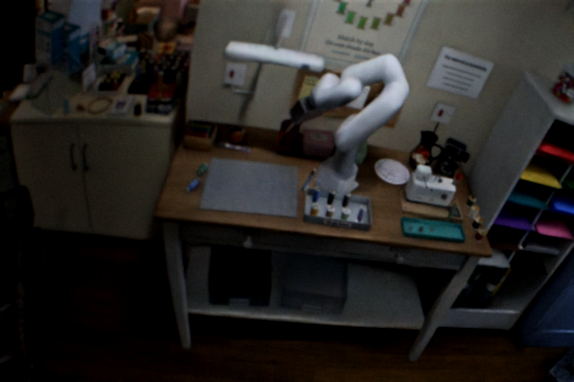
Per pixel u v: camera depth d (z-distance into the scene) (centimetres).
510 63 172.5
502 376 245.8
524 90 174.8
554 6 156.0
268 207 134.7
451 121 187.1
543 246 220.3
